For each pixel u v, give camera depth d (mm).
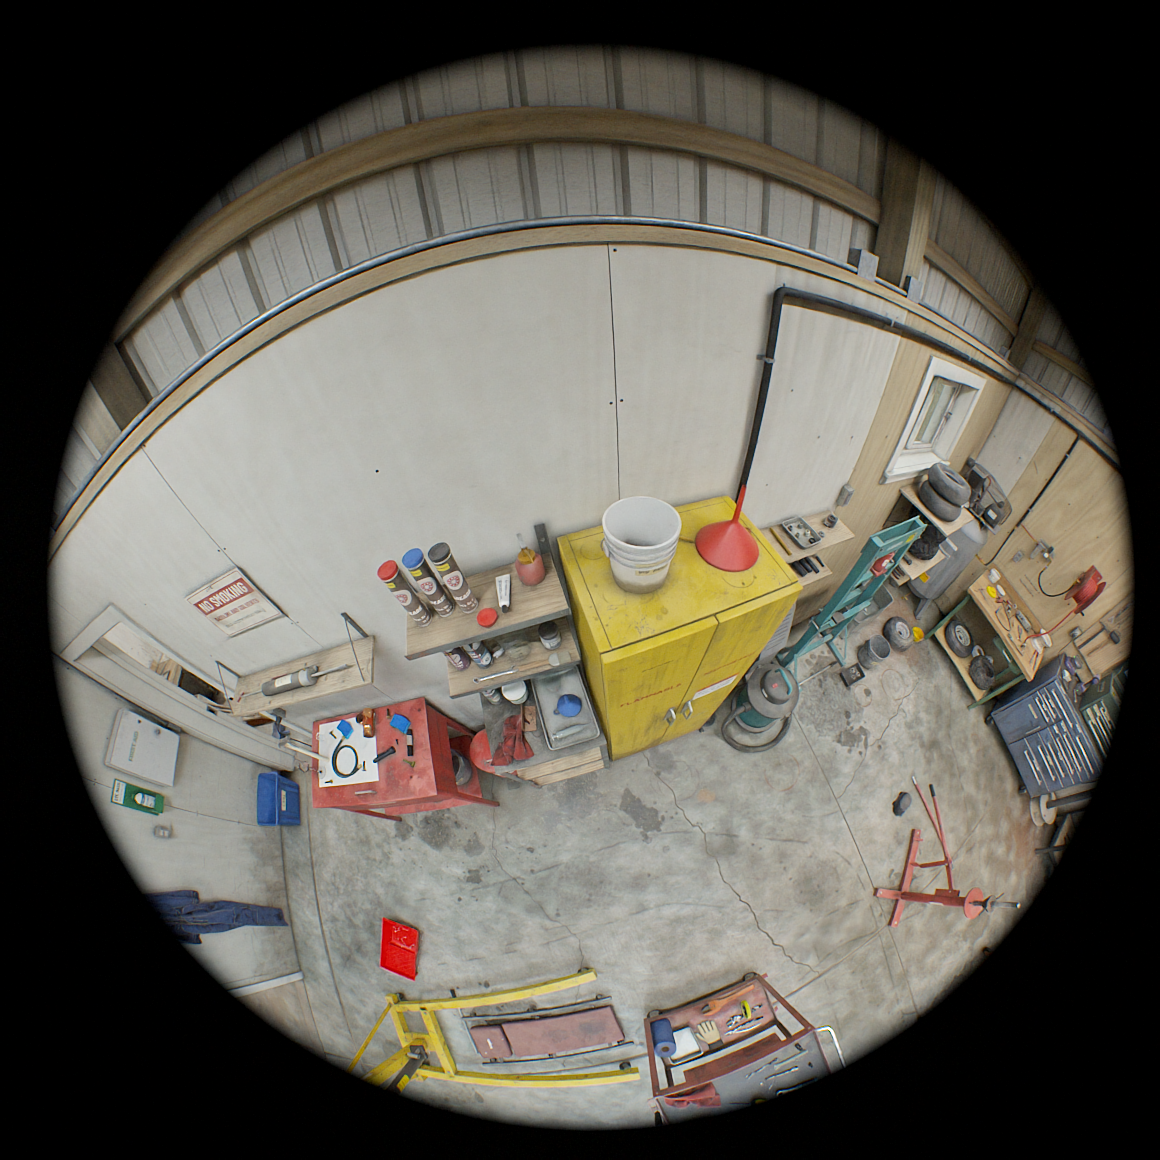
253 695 937
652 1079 400
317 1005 688
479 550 994
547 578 1009
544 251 443
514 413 713
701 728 2146
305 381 459
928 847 1217
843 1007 660
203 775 1131
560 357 639
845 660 2324
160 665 1646
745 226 545
